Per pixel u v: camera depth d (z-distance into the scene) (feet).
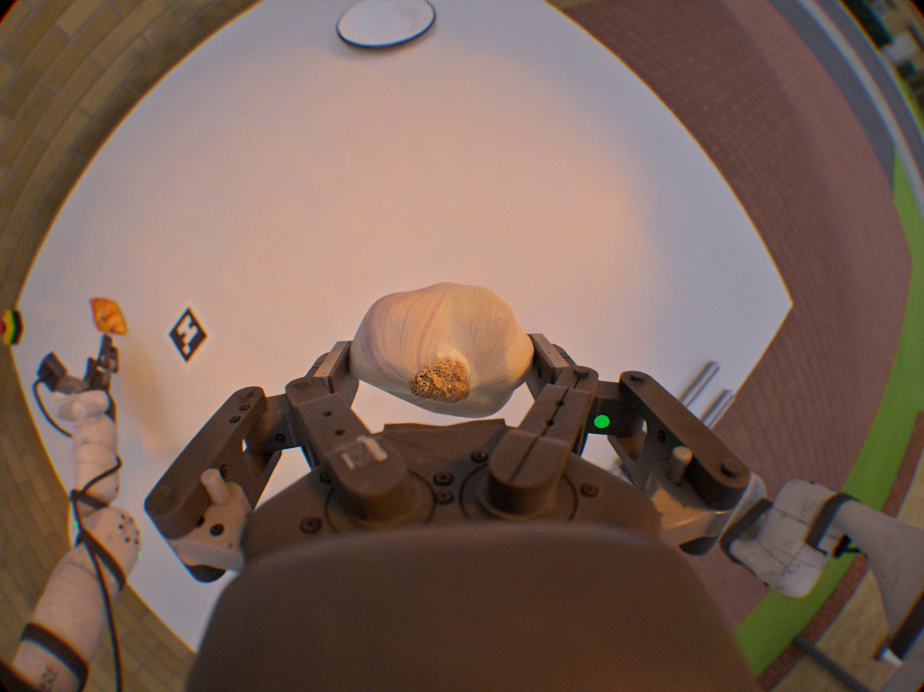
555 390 0.295
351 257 1.534
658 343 1.655
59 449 1.375
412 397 0.455
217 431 0.256
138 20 0.886
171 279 1.456
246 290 1.498
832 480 5.000
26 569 0.971
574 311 1.616
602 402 0.347
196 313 1.477
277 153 1.483
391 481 0.184
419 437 0.269
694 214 1.657
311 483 0.215
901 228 5.365
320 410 0.266
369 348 0.392
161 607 1.474
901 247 5.336
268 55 1.440
